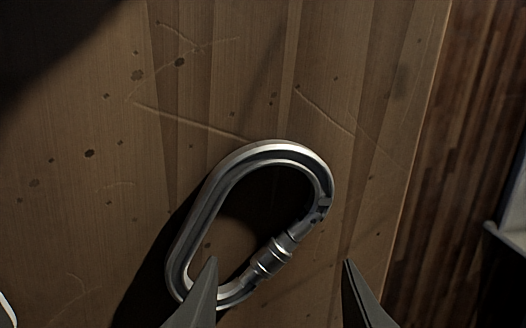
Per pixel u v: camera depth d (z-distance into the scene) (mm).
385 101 179
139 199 163
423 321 1871
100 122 147
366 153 188
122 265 173
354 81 171
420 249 1665
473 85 1404
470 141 1506
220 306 186
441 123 1430
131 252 172
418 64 177
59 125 143
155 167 160
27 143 142
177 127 156
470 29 1309
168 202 168
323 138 178
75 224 160
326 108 172
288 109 167
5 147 141
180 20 141
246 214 182
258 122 165
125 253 172
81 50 136
